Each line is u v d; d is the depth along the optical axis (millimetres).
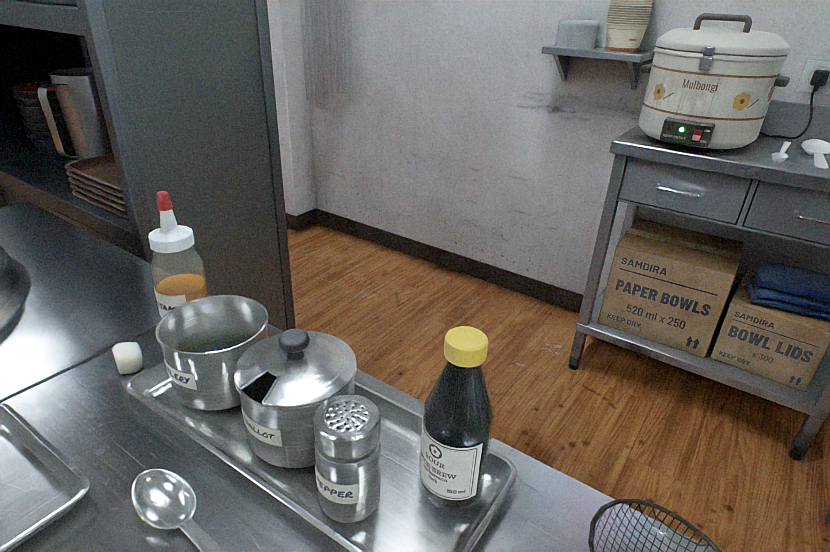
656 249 1593
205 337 569
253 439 448
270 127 1029
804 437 1469
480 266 2369
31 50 1239
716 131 1317
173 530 402
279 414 415
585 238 2034
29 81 1255
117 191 915
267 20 950
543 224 2116
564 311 2174
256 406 419
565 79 1842
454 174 2273
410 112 2285
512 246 2239
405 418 499
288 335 438
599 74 1782
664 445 1539
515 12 1866
